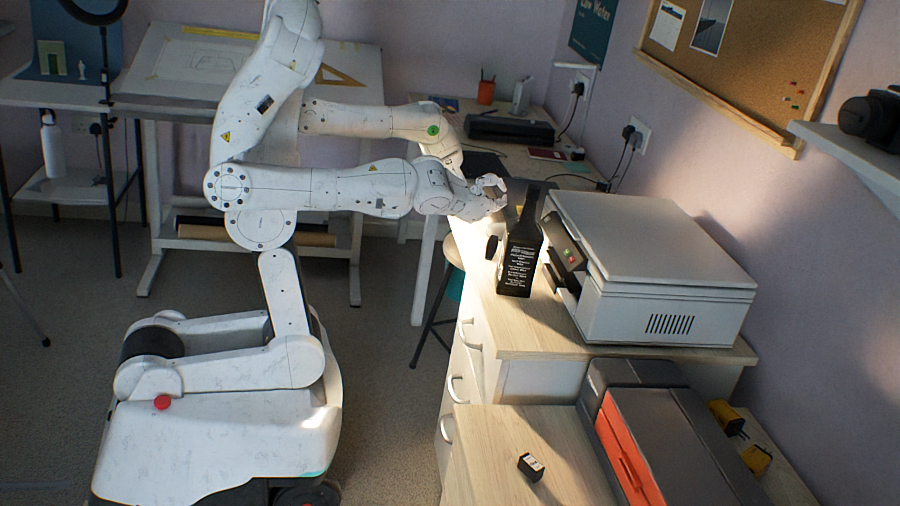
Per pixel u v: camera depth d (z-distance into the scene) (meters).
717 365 1.540
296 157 1.454
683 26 1.946
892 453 1.185
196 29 2.673
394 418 2.261
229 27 2.801
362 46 2.836
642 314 1.453
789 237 1.483
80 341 2.363
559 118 2.939
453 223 1.915
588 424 1.384
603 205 1.718
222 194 1.197
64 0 2.173
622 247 1.518
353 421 2.220
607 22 2.484
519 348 1.431
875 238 1.252
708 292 1.449
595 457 1.350
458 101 3.002
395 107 1.689
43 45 2.536
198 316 2.591
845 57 1.347
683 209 1.919
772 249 1.537
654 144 2.104
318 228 2.862
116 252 2.673
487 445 1.336
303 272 2.979
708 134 1.815
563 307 1.602
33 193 2.589
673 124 1.997
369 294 2.901
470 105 2.974
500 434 1.369
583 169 2.440
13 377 2.161
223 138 1.181
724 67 1.737
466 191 1.346
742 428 1.494
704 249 1.574
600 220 1.632
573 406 1.478
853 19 1.317
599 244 1.514
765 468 1.361
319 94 2.516
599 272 1.437
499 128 2.554
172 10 2.737
